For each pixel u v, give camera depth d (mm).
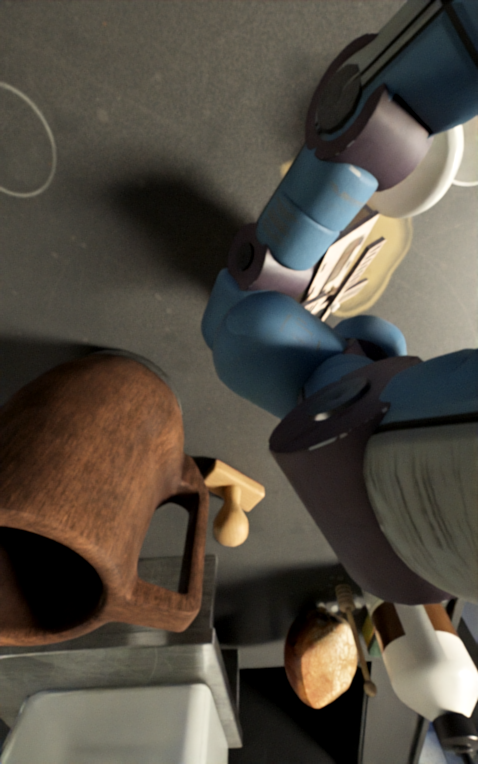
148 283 261
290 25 194
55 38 198
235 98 208
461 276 255
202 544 213
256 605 454
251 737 818
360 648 370
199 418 317
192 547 209
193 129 216
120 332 279
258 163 224
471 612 1200
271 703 865
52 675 345
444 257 249
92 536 147
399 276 256
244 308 56
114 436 191
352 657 426
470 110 52
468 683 302
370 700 576
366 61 54
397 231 240
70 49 200
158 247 249
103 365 229
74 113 213
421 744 636
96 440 181
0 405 313
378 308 267
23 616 185
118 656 327
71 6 192
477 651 1121
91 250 250
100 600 171
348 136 57
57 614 186
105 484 168
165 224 241
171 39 197
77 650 324
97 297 266
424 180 194
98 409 197
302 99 208
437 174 189
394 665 326
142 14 193
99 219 240
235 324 56
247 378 57
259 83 205
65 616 184
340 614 461
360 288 254
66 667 337
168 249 249
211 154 222
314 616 421
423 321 272
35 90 208
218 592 441
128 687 355
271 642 496
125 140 219
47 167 226
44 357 290
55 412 184
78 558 221
